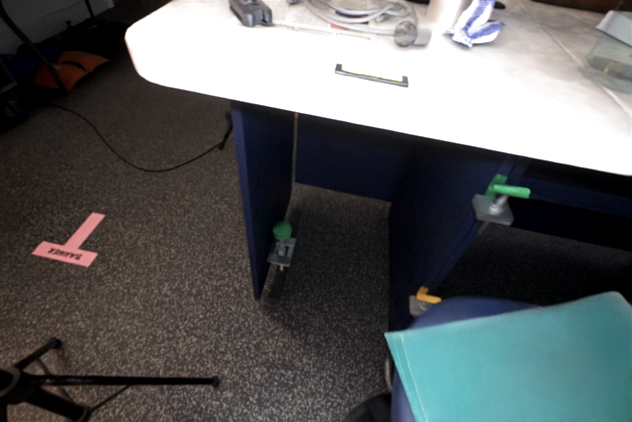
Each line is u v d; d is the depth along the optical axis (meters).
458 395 0.290
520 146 0.261
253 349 0.847
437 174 0.717
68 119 1.420
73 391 0.743
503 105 0.262
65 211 1.083
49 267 0.942
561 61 0.347
